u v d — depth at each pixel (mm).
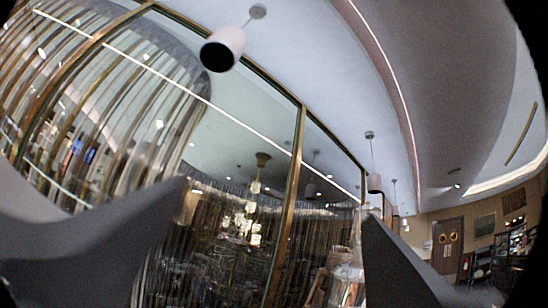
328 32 651
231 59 392
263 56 883
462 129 743
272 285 637
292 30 696
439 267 2031
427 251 2637
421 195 2207
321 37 689
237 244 1450
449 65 456
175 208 61
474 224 1594
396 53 613
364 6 473
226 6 620
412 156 1523
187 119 1041
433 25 344
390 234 51
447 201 2214
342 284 349
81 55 319
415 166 1678
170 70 839
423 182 1764
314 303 579
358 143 1401
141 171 699
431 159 1268
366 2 449
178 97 916
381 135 1210
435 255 2358
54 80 236
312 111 1201
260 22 688
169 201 55
